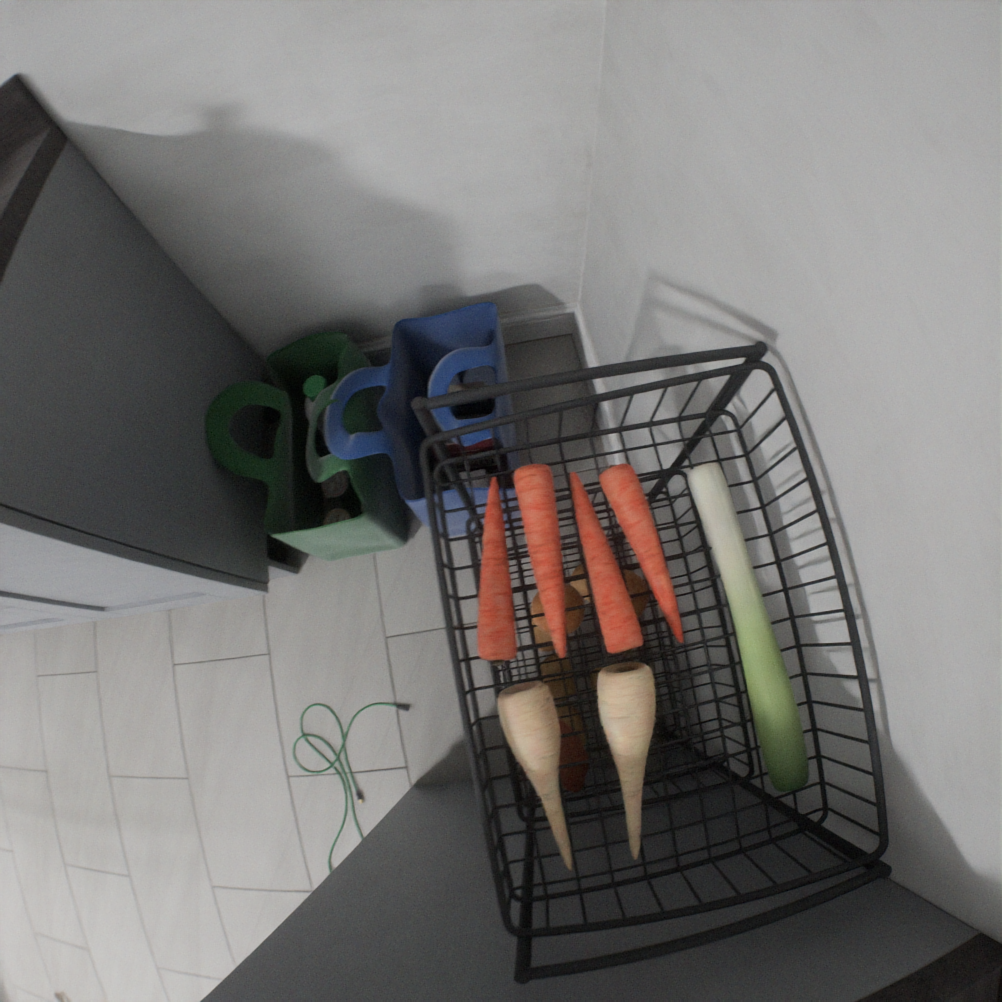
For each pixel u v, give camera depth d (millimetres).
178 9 367
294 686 1099
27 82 354
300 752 1057
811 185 288
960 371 211
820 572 403
